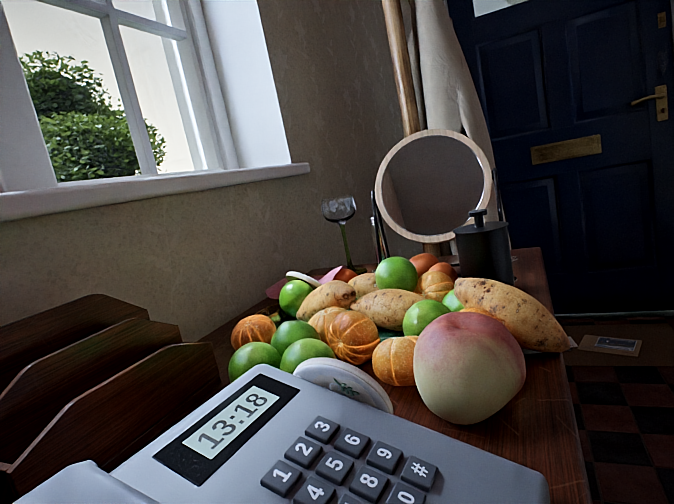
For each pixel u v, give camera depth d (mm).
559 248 2151
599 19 1848
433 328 306
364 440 231
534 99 2024
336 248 1161
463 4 2040
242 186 804
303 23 1123
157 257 603
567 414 291
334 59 1295
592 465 1204
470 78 1015
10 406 307
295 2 1093
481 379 273
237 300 754
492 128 2136
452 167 658
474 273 525
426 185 670
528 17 1948
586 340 1905
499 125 2113
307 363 290
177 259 637
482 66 2087
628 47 1832
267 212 872
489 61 2060
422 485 205
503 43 2023
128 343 401
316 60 1173
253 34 941
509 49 2014
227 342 578
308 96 1103
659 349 1715
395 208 685
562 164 2042
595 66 1896
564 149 2016
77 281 493
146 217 593
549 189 2097
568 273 2151
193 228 674
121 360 393
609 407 1436
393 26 977
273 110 968
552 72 1965
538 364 363
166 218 626
